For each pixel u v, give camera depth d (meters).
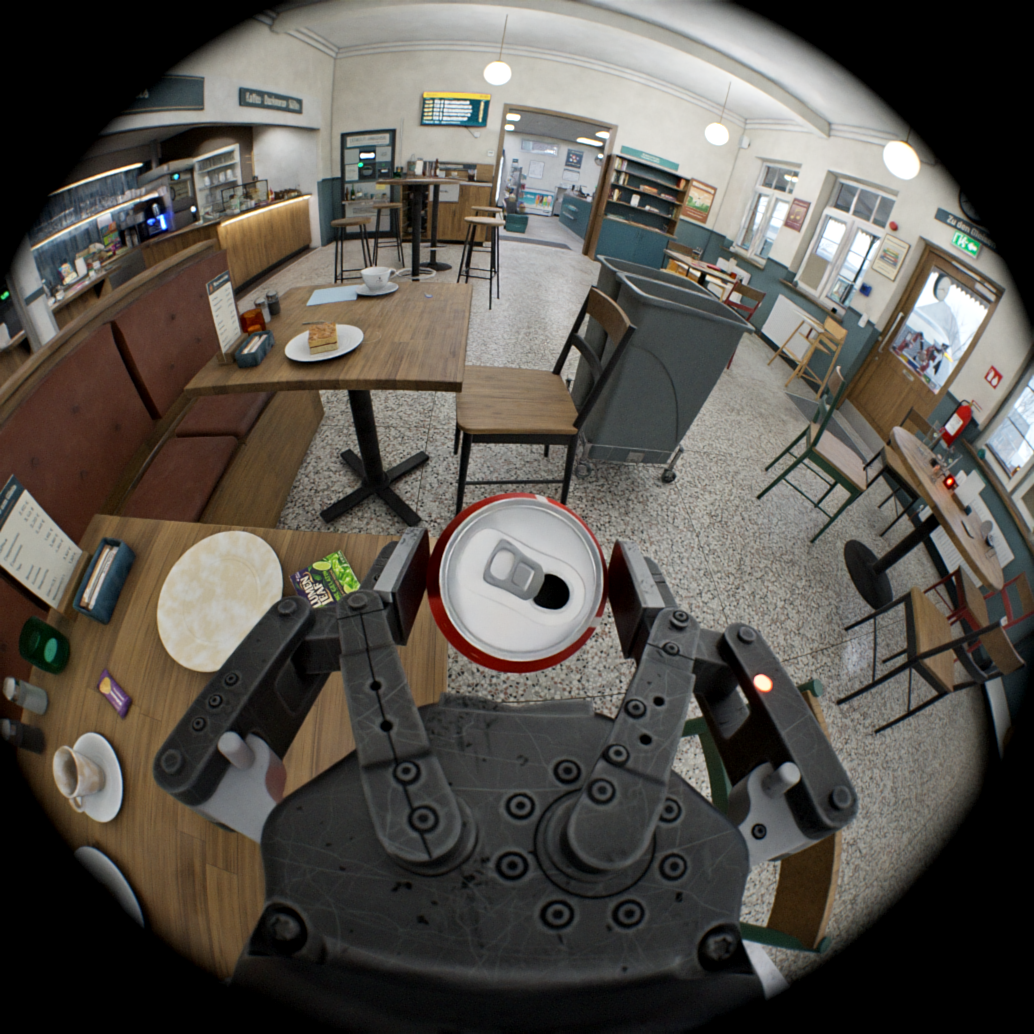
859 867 0.520
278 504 1.289
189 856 0.166
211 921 0.122
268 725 0.061
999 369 0.898
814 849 0.201
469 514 0.125
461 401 1.143
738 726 0.073
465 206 4.053
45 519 0.234
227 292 0.616
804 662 1.159
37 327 0.653
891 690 1.050
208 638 0.324
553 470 1.660
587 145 7.370
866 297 2.180
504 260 4.106
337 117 2.922
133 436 0.736
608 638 1.181
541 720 0.061
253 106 1.484
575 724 0.060
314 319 0.861
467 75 2.674
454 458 1.627
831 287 2.728
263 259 3.145
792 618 1.295
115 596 0.313
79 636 0.264
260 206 2.677
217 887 0.156
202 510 0.781
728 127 2.968
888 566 1.372
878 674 1.112
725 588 1.363
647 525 1.525
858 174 1.593
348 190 3.944
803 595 1.381
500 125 3.378
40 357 0.337
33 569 0.208
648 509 1.587
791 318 3.271
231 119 1.363
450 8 1.175
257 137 2.608
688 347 1.106
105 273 1.274
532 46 2.260
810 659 1.169
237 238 2.523
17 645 0.270
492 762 0.053
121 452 0.689
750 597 1.346
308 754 0.283
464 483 1.257
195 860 0.166
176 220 2.820
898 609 1.379
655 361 1.167
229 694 0.055
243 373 0.669
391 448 1.620
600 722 0.061
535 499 0.119
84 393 0.504
